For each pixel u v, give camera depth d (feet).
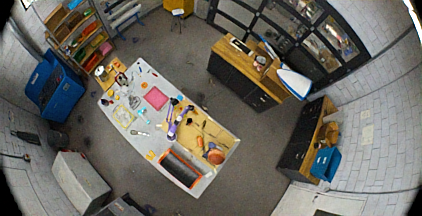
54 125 6.415
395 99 3.036
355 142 5.515
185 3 10.239
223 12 10.197
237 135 9.550
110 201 6.209
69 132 6.825
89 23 6.491
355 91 6.917
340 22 4.825
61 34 4.089
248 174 8.805
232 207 7.843
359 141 5.205
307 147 7.429
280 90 7.096
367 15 3.086
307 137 8.093
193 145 6.022
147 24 11.148
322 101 8.783
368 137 4.572
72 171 4.269
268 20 8.361
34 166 2.090
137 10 9.405
